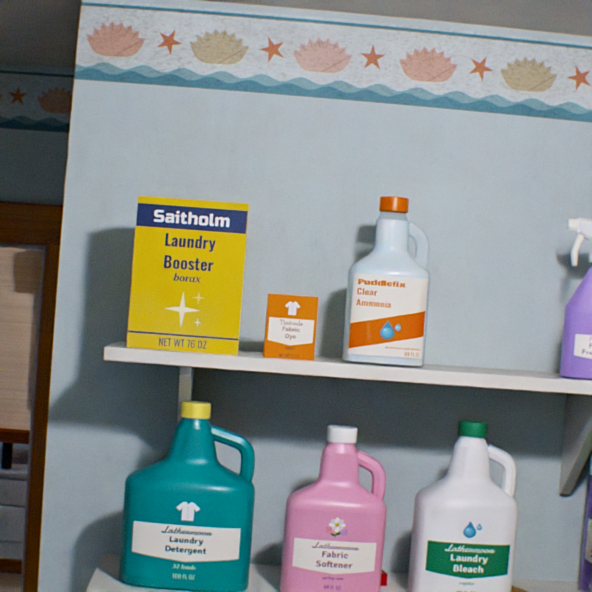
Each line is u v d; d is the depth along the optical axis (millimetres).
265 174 2306
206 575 2042
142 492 2042
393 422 2317
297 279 2309
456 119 2323
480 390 2325
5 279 4501
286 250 2308
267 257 2306
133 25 2294
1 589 4499
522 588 2242
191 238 2080
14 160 3096
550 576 2332
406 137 2319
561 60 2333
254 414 2305
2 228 3077
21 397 4504
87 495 2290
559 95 2332
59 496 2288
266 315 2090
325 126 2312
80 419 2290
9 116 3095
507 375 2078
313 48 2310
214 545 2043
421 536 2080
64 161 3102
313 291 2310
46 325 3085
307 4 2272
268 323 2085
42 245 3144
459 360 2323
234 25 2303
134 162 2295
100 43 2291
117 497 2293
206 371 2301
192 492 2041
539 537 2331
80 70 2289
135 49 2294
